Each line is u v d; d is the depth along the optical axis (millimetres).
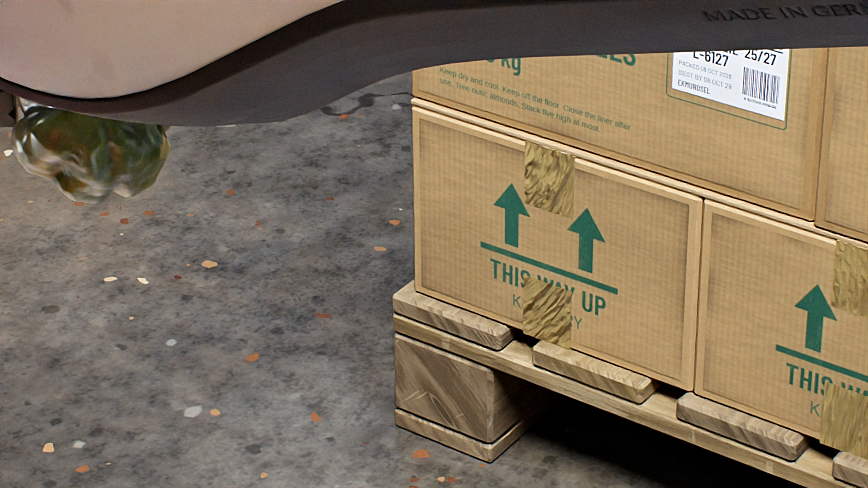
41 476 2157
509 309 2088
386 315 2386
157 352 2332
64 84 307
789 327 1913
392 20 272
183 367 2309
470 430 2160
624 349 2028
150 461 2175
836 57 1783
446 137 2049
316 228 2538
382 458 2175
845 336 1884
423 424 2194
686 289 1961
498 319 2102
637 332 2011
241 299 2416
